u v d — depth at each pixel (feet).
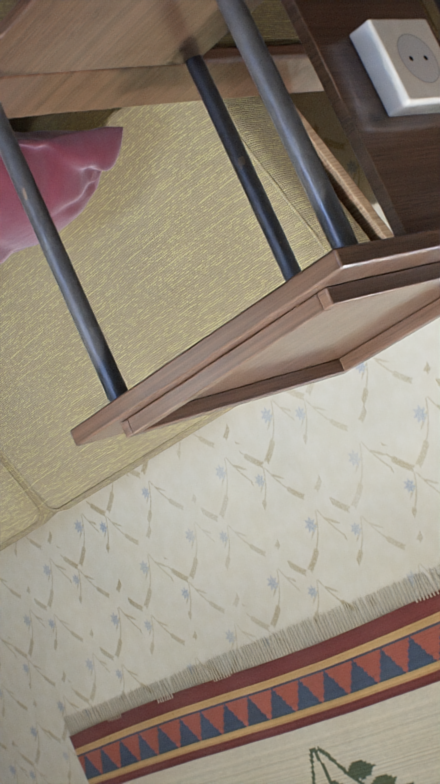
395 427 8.243
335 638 8.896
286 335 3.856
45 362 7.986
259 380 4.782
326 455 8.668
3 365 8.230
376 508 8.468
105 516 10.305
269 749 9.549
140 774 10.637
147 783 10.602
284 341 4.257
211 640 9.759
